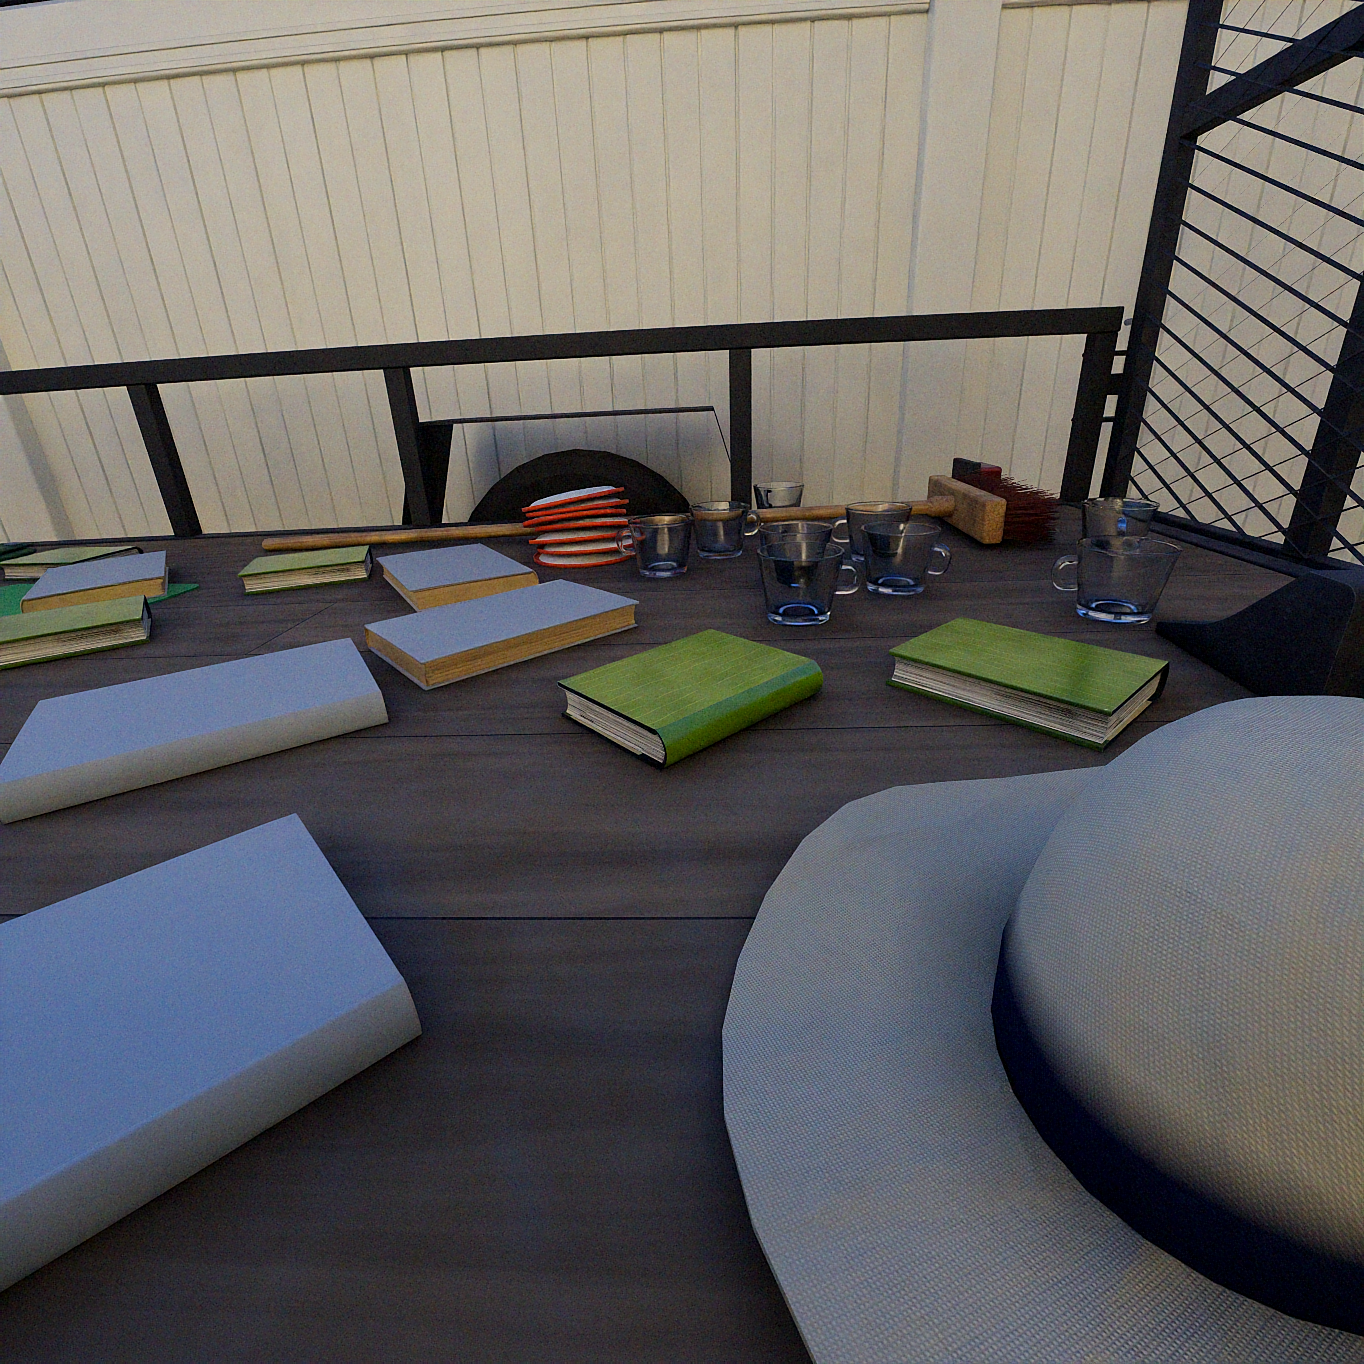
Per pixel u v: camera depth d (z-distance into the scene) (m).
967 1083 0.228
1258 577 0.783
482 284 1.513
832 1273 0.170
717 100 1.360
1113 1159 0.187
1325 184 1.364
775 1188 0.190
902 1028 0.250
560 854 0.363
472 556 0.955
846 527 1.167
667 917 0.315
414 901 0.333
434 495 1.540
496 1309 0.180
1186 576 0.800
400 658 0.621
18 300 1.563
